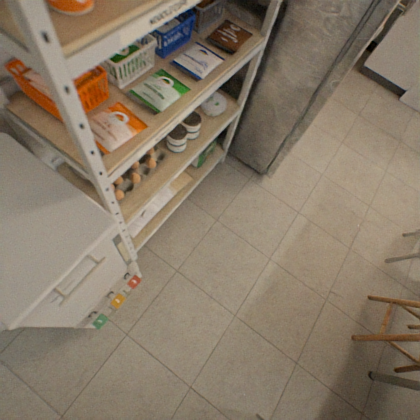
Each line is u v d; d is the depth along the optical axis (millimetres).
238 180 1725
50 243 603
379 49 2167
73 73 396
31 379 1130
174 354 1261
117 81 750
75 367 1174
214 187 1673
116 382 1178
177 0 484
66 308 729
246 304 1414
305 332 1407
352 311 1499
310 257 1591
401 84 2252
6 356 1147
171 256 1449
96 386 1159
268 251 1559
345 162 1951
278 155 1523
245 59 956
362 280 1588
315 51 1012
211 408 1199
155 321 1304
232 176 1730
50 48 344
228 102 1297
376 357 1418
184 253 1468
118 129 679
